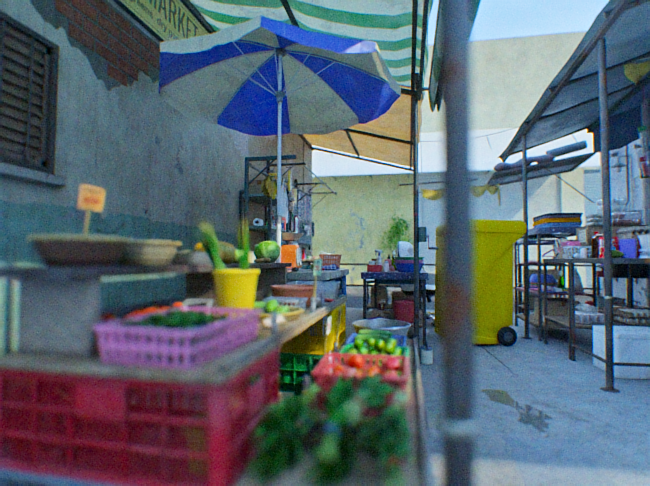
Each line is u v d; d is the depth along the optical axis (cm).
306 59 288.5
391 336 195.5
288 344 216.1
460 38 62.3
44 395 92.8
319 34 208.1
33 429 91.9
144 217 276.0
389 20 274.3
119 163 251.9
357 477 88.0
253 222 435.5
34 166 188.4
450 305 61.5
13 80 180.6
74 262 97.5
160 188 294.3
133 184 265.0
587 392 267.5
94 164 231.5
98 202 123.8
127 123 259.2
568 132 521.9
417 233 375.2
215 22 349.0
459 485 59.7
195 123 343.4
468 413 60.2
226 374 83.7
